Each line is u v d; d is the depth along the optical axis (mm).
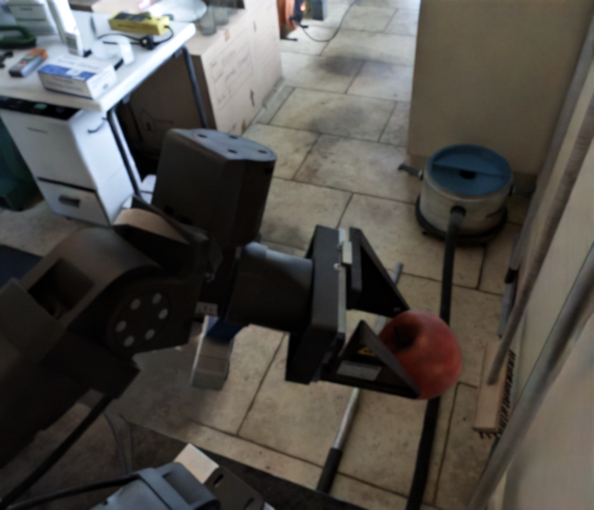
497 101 2061
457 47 1970
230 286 363
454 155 2135
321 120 2838
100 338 284
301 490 632
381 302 446
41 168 2129
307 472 1549
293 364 365
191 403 1726
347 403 1650
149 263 294
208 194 314
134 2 2387
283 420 1666
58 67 1676
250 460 1584
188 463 651
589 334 866
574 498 743
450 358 402
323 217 2306
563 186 925
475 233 2050
